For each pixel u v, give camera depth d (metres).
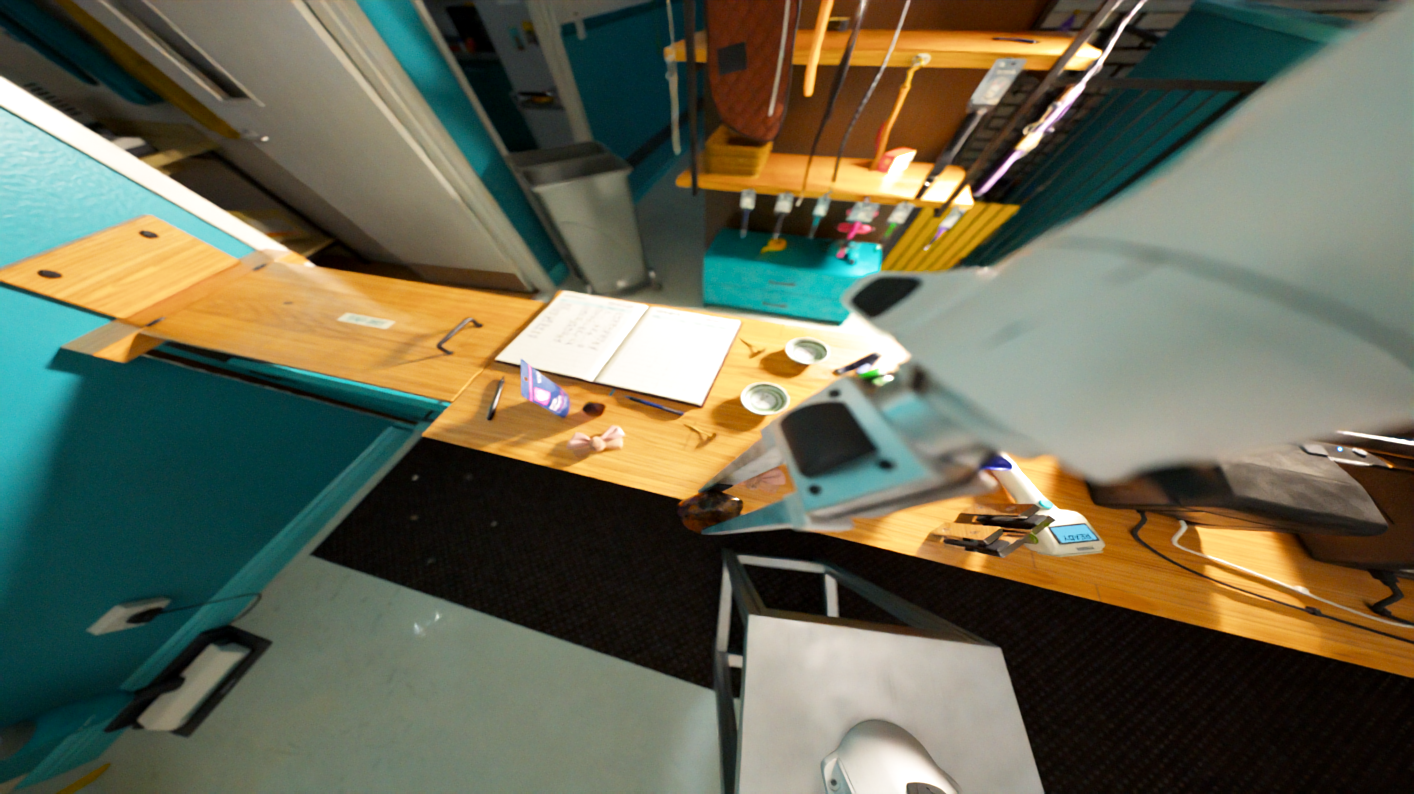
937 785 0.347
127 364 0.793
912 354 0.092
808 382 0.606
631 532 1.269
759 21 0.751
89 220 0.695
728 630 0.980
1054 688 0.982
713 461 0.518
